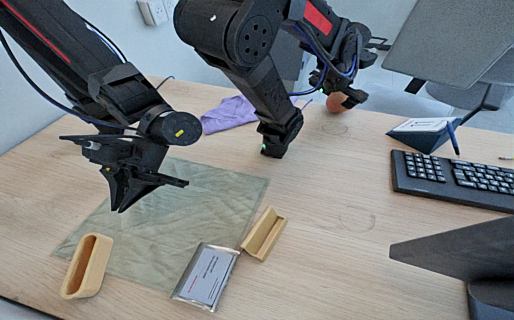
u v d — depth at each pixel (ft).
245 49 0.688
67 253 1.250
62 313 1.073
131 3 2.332
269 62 0.894
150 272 1.194
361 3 7.513
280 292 1.147
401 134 1.850
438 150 1.844
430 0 3.060
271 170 1.674
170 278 1.176
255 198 1.507
